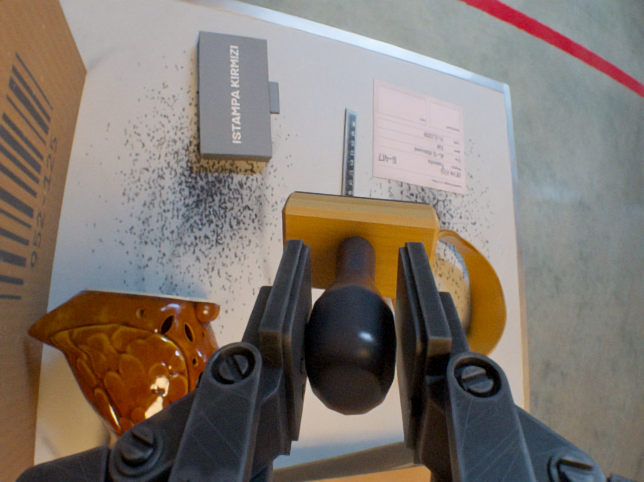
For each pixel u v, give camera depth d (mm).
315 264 141
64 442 294
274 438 79
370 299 99
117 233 332
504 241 505
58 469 62
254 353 76
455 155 490
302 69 423
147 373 252
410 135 466
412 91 477
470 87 519
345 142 428
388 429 406
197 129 371
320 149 419
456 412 62
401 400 98
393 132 457
